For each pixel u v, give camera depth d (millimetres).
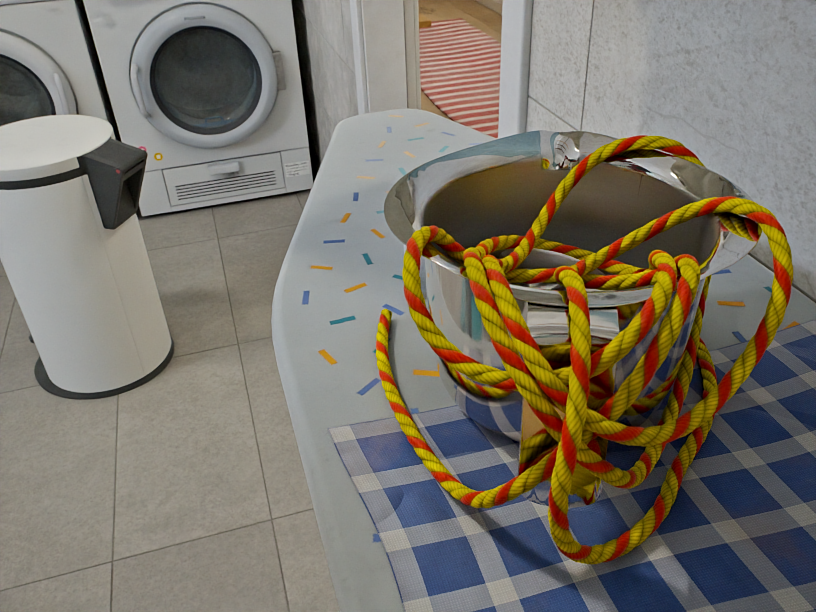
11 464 1587
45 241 1517
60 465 1579
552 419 268
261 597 1295
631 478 300
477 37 4247
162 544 1397
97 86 2245
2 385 1811
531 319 279
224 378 1799
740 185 564
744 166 556
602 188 409
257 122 2401
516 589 303
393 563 316
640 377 269
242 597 1296
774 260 308
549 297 287
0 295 2155
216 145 2404
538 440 294
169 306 2071
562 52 790
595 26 717
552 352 278
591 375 268
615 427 269
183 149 2424
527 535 325
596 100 742
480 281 285
